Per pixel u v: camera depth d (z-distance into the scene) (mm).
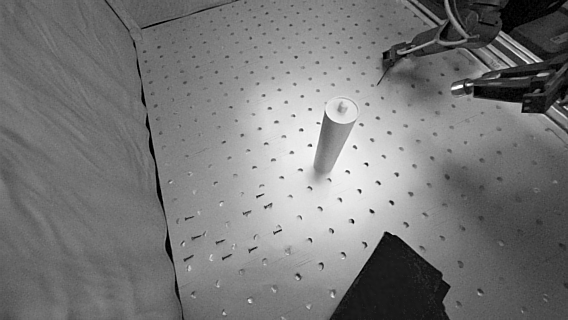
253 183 484
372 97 569
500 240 413
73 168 295
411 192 459
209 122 562
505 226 419
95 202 302
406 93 569
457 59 611
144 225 383
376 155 497
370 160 493
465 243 410
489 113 530
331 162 424
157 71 652
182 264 420
